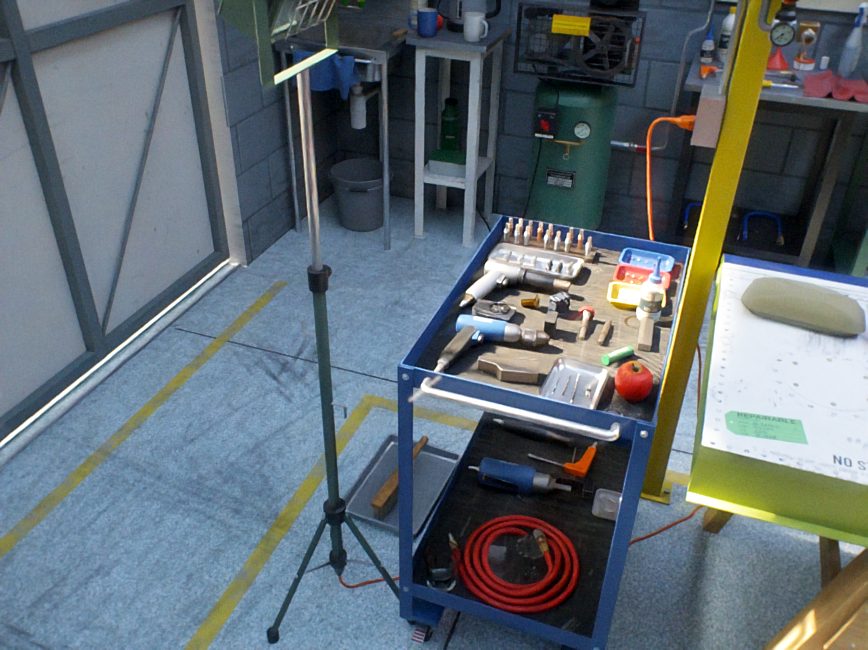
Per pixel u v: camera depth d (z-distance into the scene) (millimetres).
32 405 2426
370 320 2994
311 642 1843
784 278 1544
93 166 2515
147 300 2914
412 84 3605
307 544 2086
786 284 1524
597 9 2707
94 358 2648
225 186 3131
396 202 3884
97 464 2315
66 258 2455
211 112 2972
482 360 1429
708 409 1269
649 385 1351
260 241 3375
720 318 1498
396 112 3704
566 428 1283
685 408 2598
